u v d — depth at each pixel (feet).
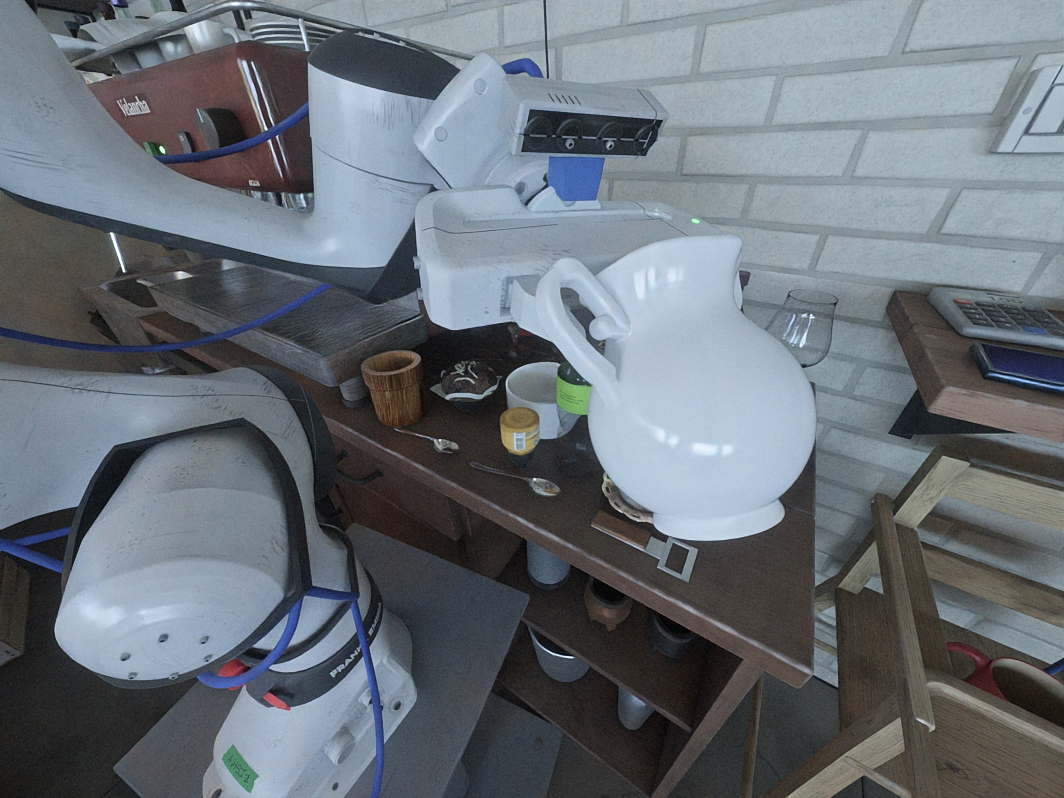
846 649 2.061
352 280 1.003
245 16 3.311
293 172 1.412
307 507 0.895
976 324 1.427
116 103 1.815
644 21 1.942
